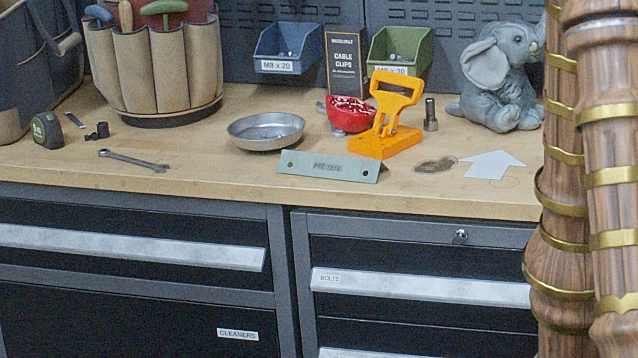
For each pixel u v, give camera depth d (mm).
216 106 2345
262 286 2023
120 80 2148
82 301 2096
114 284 2071
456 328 1989
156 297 2071
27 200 2050
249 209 1980
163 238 2026
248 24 2444
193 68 2186
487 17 2360
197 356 2090
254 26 2450
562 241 1292
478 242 1932
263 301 2031
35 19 2166
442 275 1962
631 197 975
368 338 2021
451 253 1947
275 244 1992
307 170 1992
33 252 2081
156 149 2106
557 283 1297
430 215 1953
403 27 2389
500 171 2012
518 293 1930
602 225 978
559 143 1248
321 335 2034
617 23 1008
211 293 2043
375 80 2160
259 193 1954
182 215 2006
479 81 2172
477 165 2039
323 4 2412
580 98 1026
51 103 2287
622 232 965
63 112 2299
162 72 2140
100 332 2110
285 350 2054
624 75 1007
